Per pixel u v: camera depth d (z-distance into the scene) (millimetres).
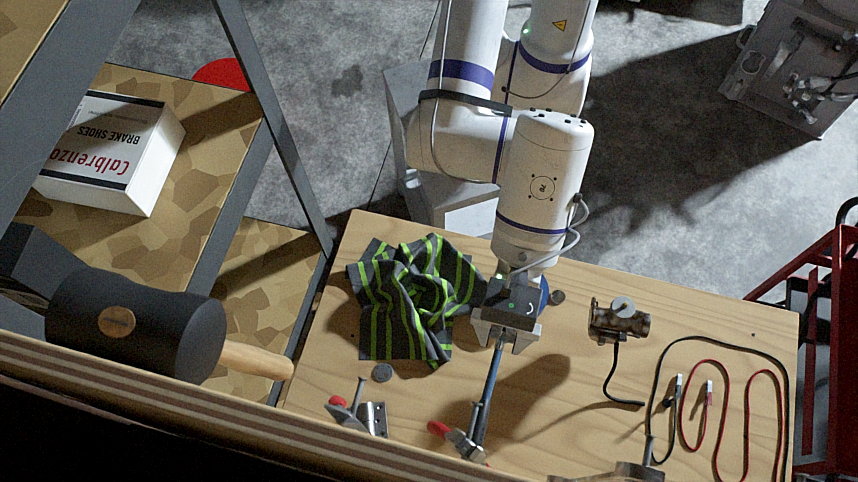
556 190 781
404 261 1289
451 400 1203
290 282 1263
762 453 1153
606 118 2480
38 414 490
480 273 1283
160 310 357
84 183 752
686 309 1266
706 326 1251
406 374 1225
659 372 1213
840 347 1411
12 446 469
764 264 2223
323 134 2474
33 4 476
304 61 2620
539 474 1147
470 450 375
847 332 1424
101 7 511
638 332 1125
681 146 2422
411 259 1288
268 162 2428
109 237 797
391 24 2691
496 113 975
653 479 346
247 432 308
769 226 2281
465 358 1235
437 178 1597
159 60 2639
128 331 355
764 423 1175
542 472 1148
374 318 1269
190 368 362
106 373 320
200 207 812
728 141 2428
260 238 1302
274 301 1247
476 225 2026
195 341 360
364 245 1336
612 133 2451
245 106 874
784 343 1234
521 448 1166
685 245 2257
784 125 2453
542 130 757
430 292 1282
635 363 1225
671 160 2398
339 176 2397
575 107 1419
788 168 2376
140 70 903
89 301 360
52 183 769
